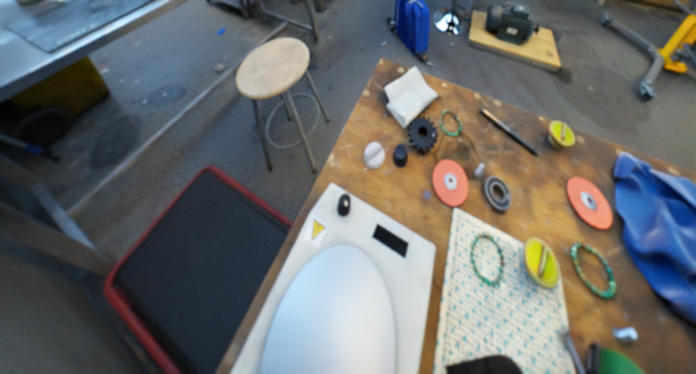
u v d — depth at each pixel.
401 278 0.332
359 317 0.299
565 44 2.115
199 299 0.856
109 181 1.144
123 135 1.437
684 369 0.323
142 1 0.932
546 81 1.796
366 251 0.353
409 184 0.487
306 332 0.289
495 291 0.372
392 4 2.565
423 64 1.910
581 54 2.022
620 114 1.592
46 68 0.700
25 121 1.291
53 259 0.959
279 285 0.326
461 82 1.777
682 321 0.354
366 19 2.355
